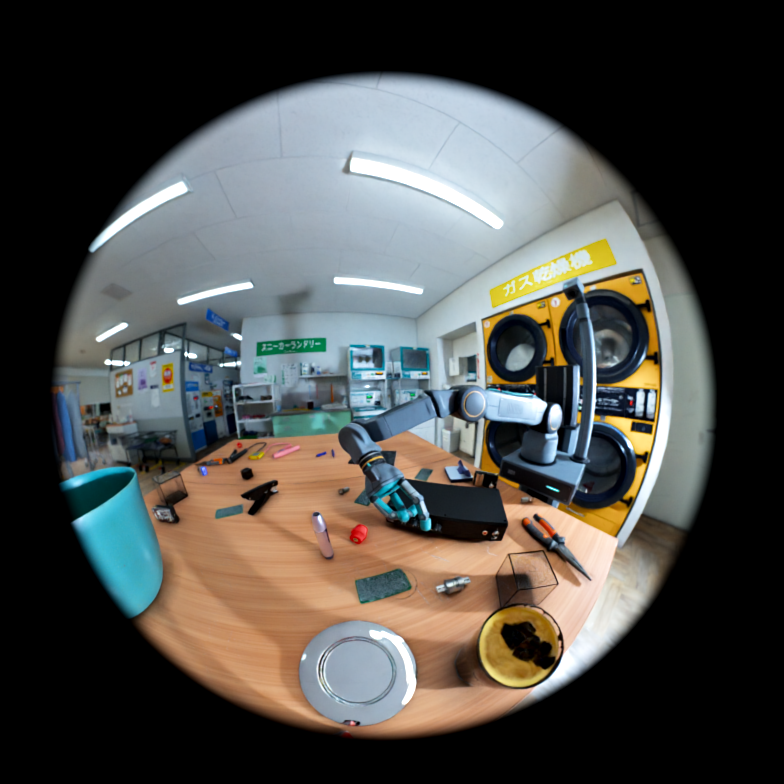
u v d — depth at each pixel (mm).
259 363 2422
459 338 2545
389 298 2364
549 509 310
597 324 791
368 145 269
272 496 480
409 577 230
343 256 1343
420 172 444
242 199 408
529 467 440
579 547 154
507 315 1339
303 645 83
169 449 1616
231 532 277
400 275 1749
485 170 330
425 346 3001
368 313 2902
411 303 2535
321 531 258
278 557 250
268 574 200
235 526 302
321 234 993
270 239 888
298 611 141
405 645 96
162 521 184
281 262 1236
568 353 806
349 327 2836
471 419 394
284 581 195
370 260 1449
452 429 2865
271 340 2444
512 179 318
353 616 149
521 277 1047
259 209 552
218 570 159
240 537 272
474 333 2210
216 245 678
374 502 296
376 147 284
